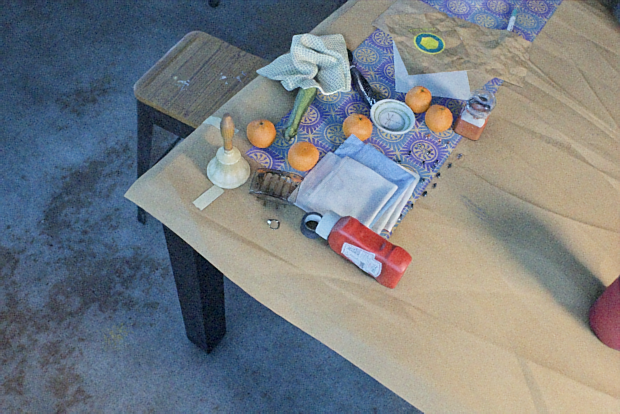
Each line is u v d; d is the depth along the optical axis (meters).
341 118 1.150
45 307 1.755
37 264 1.833
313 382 1.726
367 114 1.165
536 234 1.045
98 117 2.212
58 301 1.771
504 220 1.054
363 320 0.905
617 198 1.121
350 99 1.184
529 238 1.038
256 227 0.979
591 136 1.212
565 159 1.164
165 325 1.770
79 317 1.751
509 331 0.926
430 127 1.143
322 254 0.964
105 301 1.790
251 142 1.061
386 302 0.928
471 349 0.899
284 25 2.667
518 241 1.031
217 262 0.956
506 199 1.084
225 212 0.988
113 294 1.807
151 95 1.456
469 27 1.372
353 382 1.741
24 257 1.841
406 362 0.874
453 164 1.118
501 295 0.962
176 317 1.789
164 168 1.026
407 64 1.266
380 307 0.921
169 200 0.993
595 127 1.230
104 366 1.676
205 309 1.427
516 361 0.897
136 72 2.375
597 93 1.296
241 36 2.586
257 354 1.754
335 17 1.338
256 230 0.975
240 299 1.851
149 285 1.840
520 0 1.469
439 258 0.989
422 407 0.856
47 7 2.535
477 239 1.022
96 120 2.202
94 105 2.244
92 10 2.560
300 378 1.728
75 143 2.127
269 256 0.950
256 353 1.755
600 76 1.333
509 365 0.892
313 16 2.733
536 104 1.249
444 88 1.238
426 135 1.152
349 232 0.900
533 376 0.886
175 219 0.985
